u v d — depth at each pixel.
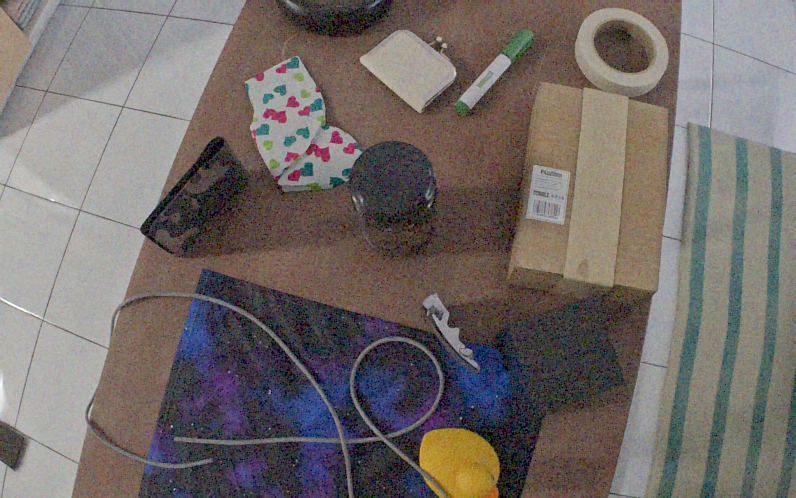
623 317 0.629
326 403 0.607
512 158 0.685
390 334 0.630
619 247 0.580
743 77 1.540
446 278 0.647
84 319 1.386
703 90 1.528
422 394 0.612
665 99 0.704
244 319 0.638
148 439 0.601
